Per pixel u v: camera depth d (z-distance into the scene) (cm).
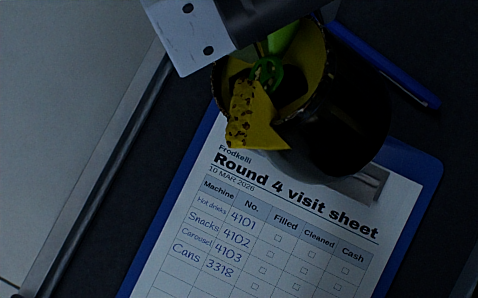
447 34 96.6
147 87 95.5
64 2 193.5
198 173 96.0
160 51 95.5
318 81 81.9
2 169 191.4
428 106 96.2
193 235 95.5
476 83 96.2
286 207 95.5
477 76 96.2
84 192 94.7
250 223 95.5
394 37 96.8
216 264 95.3
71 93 192.1
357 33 96.9
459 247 95.1
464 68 96.3
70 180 190.8
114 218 96.3
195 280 95.2
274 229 95.4
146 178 96.5
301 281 94.9
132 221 96.2
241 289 95.0
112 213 96.3
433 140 95.9
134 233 96.1
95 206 96.7
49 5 193.6
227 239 95.4
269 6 73.3
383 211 95.2
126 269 95.9
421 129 96.0
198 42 76.0
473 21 96.7
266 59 82.8
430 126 96.0
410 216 95.1
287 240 95.3
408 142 96.0
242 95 79.4
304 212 95.4
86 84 192.2
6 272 189.9
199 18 74.6
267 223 95.4
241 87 79.8
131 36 192.6
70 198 94.7
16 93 192.4
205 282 95.1
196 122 96.8
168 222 95.7
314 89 81.8
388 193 95.3
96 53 192.6
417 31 96.8
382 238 95.0
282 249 95.2
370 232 95.1
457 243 95.1
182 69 77.2
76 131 191.5
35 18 193.4
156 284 95.3
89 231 96.3
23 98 192.3
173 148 96.6
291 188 95.6
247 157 96.0
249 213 95.5
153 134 96.8
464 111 96.0
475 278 85.5
